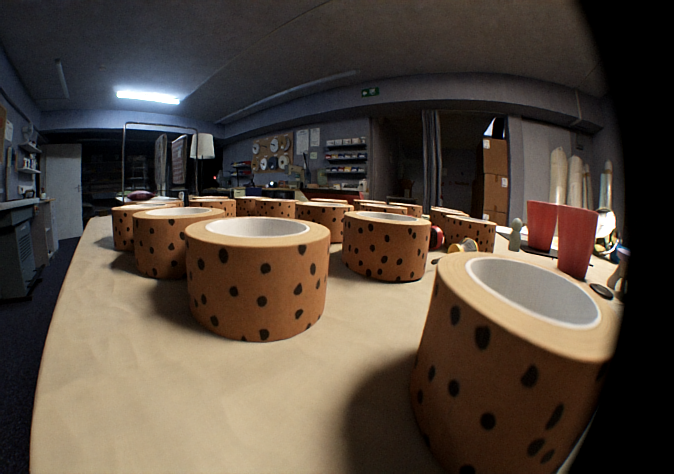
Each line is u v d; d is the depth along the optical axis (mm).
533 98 771
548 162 848
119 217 257
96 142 5485
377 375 83
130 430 52
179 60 2250
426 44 1424
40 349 811
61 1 717
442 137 4120
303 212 354
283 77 2844
